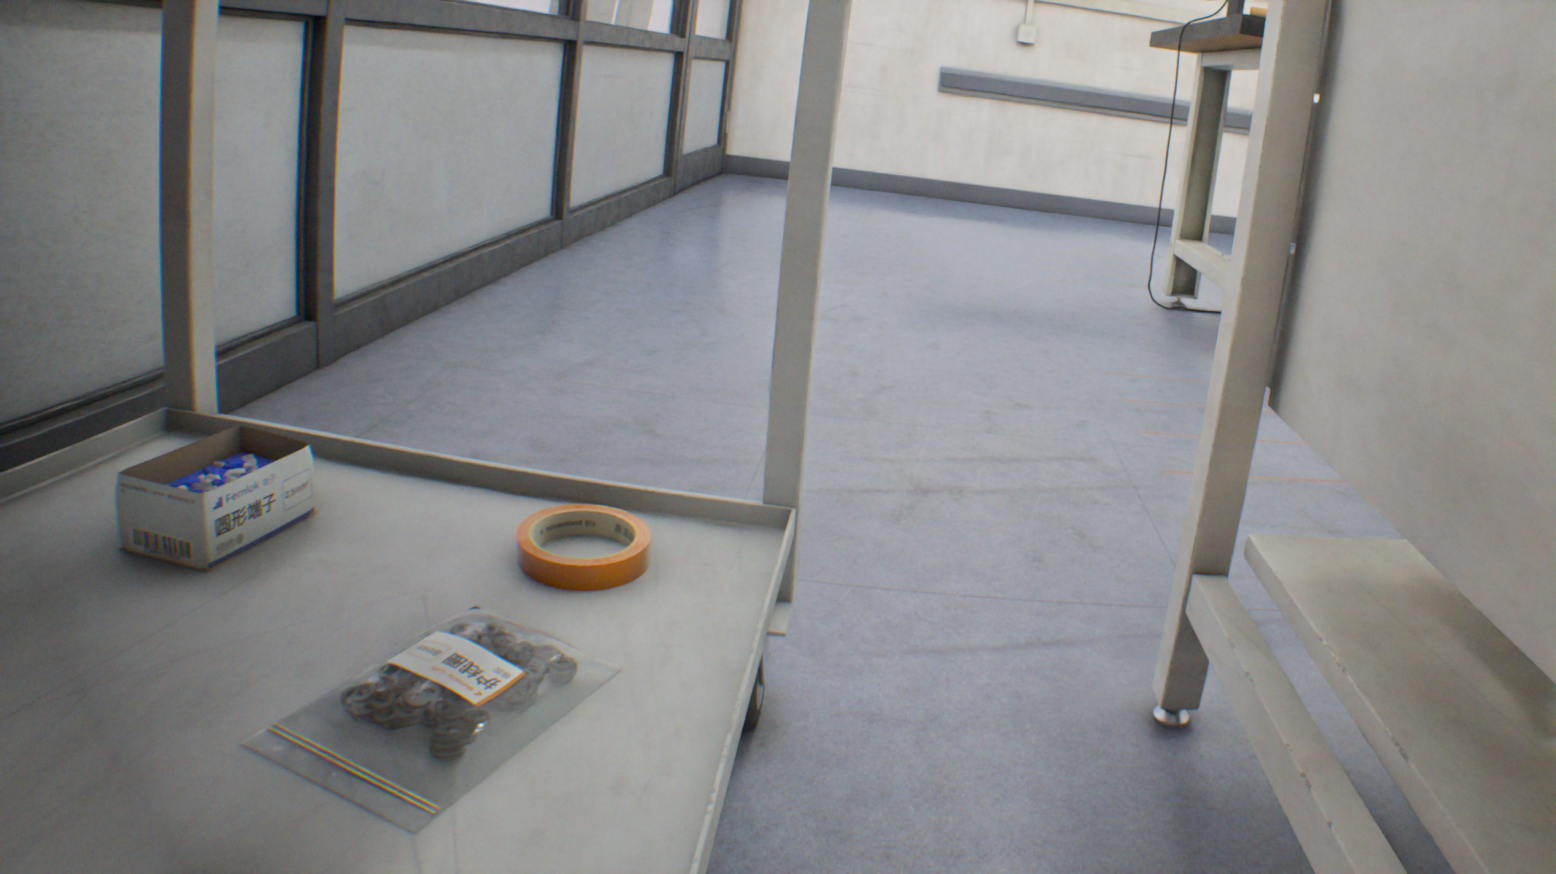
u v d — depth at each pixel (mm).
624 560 630
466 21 1789
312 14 1260
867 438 1544
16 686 408
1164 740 859
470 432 1277
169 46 648
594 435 1361
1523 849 438
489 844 377
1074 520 1345
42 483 576
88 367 937
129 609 472
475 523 666
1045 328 2468
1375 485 639
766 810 688
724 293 2340
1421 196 628
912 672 921
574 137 2535
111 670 426
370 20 1429
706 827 399
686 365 1755
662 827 416
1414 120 648
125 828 345
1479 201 557
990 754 808
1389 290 658
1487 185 550
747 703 527
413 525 640
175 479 560
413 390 1379
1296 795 575
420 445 1199
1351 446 684
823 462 1418
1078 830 721
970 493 1389
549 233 2429
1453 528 536
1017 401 1848
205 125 676
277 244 1280
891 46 4765
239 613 490
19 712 394
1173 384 2110
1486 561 497
